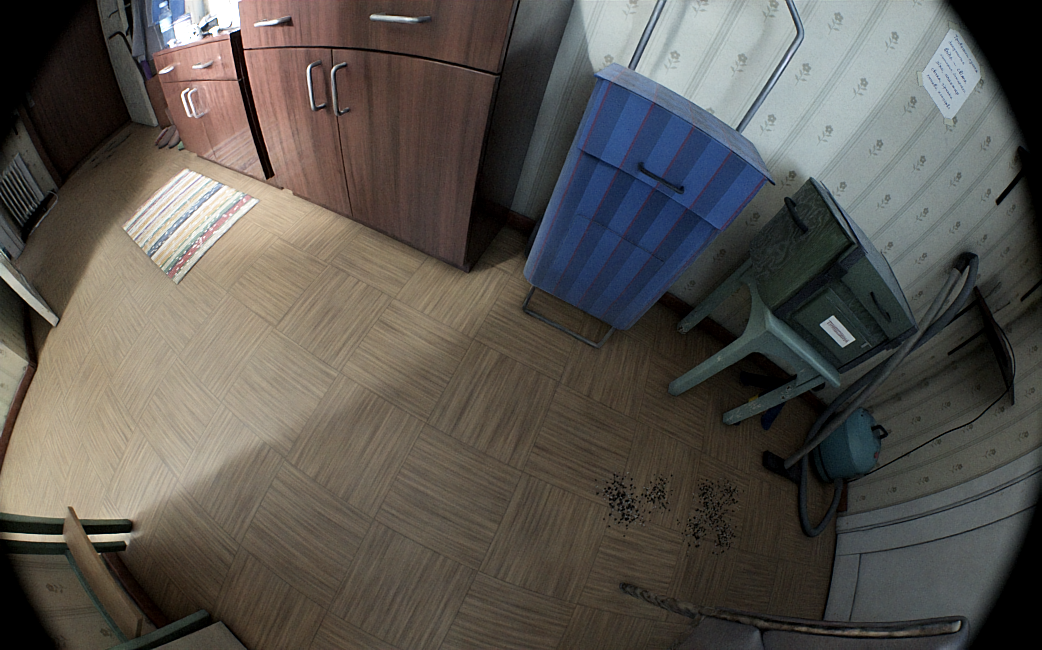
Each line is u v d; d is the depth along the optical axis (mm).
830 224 365
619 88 365
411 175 642
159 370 555
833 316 441
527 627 530
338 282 822
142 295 618
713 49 414
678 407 875
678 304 1019
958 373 408
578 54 554
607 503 704
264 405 623
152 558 336
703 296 961
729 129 446
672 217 510
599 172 506
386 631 465
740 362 1031
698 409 888
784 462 837
